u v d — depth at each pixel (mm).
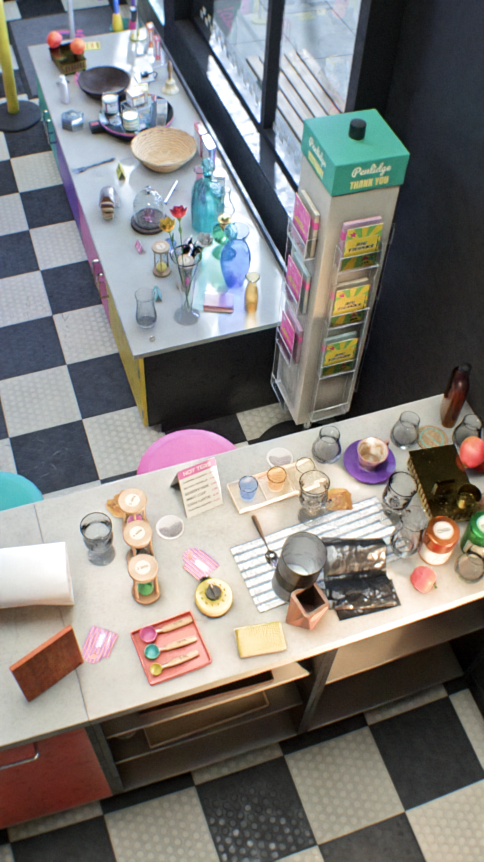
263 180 3627
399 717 2766
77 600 1984
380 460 2233
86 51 4170
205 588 1981
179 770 2538
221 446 2580
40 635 1926
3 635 1920
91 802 2555
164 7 4472
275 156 3672
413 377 2700
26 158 4414
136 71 4070
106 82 3972
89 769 2194
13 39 5142
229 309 3123
